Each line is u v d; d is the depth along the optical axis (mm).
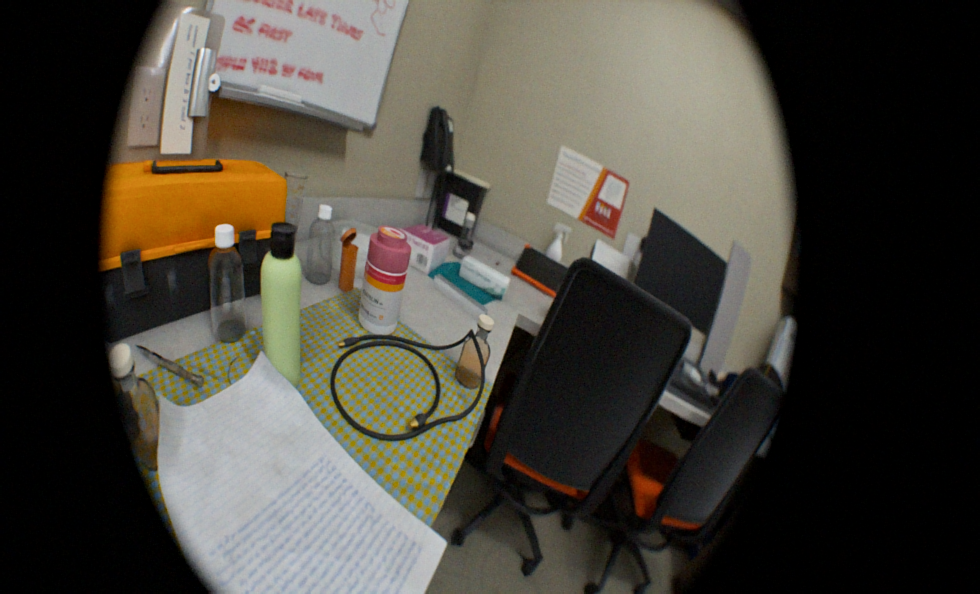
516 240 1338
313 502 169
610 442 557
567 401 595
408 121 937
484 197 1343
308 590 101
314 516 158
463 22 1011
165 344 176
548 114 1196
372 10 557
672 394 573
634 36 900
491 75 1296
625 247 1096
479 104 1350
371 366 366
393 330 458
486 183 1256
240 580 73
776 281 573
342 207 742
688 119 833
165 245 180
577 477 593
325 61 503
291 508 152
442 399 363
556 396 611
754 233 669
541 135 1229
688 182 887
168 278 192
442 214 1329
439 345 484
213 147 329
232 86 313
